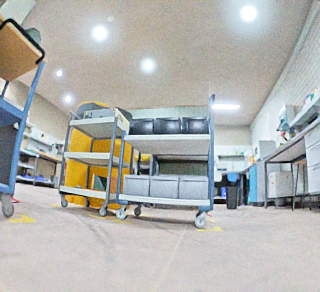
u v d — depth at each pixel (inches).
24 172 148.12
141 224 45.10
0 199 21.33
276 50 90.15
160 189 48.84
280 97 117.12
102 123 59.94
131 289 11.61
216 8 73.49
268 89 134.42
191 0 71.42
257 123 183.79
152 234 34.09
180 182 48.00
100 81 149.36
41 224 25.36
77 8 74.62
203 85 146.52
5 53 24.27
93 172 74.95
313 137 46.70
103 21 86.69
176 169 127.42
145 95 170.98
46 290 8.11
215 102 171.72
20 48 24.36
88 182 73.55
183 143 52.87
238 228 39.99
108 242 24.70
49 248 16.24
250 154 163.40
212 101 54.17
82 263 14.98
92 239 24.69
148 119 54.74
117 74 139.59
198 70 128.13
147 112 144.70
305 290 7.07
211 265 17.41
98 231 30.77
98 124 61.03
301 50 72.95
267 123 151.73
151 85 153.76
